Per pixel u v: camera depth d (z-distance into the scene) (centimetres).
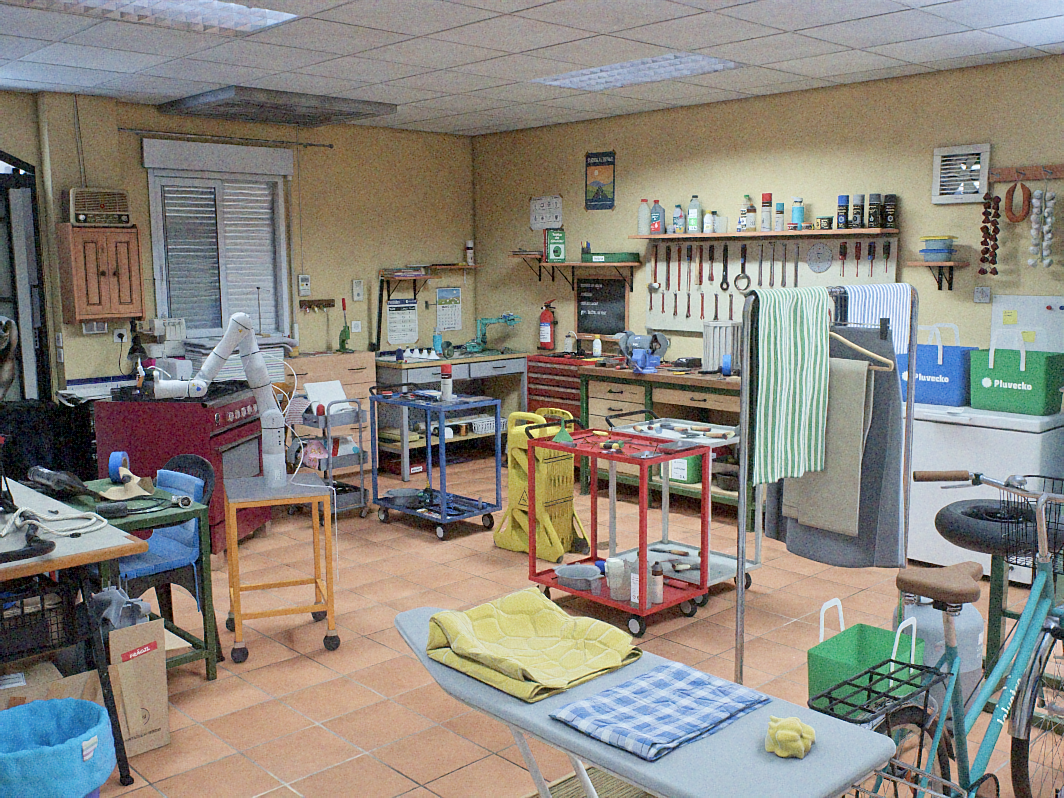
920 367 552.0
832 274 632.8
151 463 546.5
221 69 554.1
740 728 169.1
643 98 667.7
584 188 780.4
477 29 461.7
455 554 578.6
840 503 300.3
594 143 768.4
